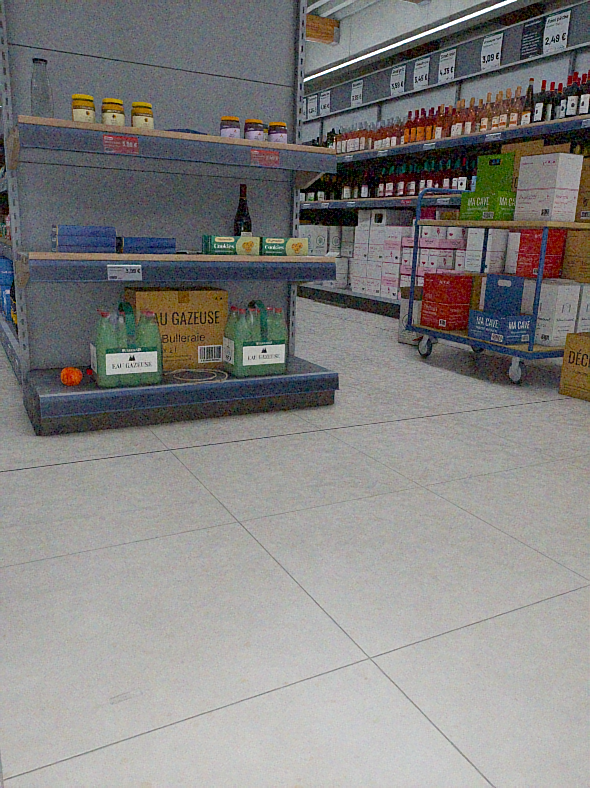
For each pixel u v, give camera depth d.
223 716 0.991
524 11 8.473
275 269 2.552
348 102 7.346
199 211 2.762
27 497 1.751
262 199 2.883
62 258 2.177
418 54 10.306
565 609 1.312
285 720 0.988
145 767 0.893
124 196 2.603
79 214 2.540
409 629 1.227
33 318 2.551
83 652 1.127
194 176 2.716
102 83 2.467
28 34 2.316
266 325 2.582
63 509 1.686
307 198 7.552
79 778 0.871
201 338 2.690
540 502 1.842
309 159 2.551
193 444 2.227
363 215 6.367
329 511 1.732
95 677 1.066
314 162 2.563
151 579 1.368
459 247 5.254
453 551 1.537
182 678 1.071
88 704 1.006
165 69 2.561
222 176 2.773
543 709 1.031
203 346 2.702
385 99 6.726
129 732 0.953
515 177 3.552
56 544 1.502
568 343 3.082
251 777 0.883
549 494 1.902
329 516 1.702
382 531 1.627
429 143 5.331
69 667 1.088
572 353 3.069
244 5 2.646
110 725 0.965
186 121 2.647
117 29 2.447
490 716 1.011
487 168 3.448
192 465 2.030
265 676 1.083
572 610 1.309
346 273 6.645
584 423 2.656
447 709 1.023
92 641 1.158
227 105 2.710
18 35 2.302
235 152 2.404
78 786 0.859
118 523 1.618
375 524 1.665
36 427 2.249
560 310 3.265
